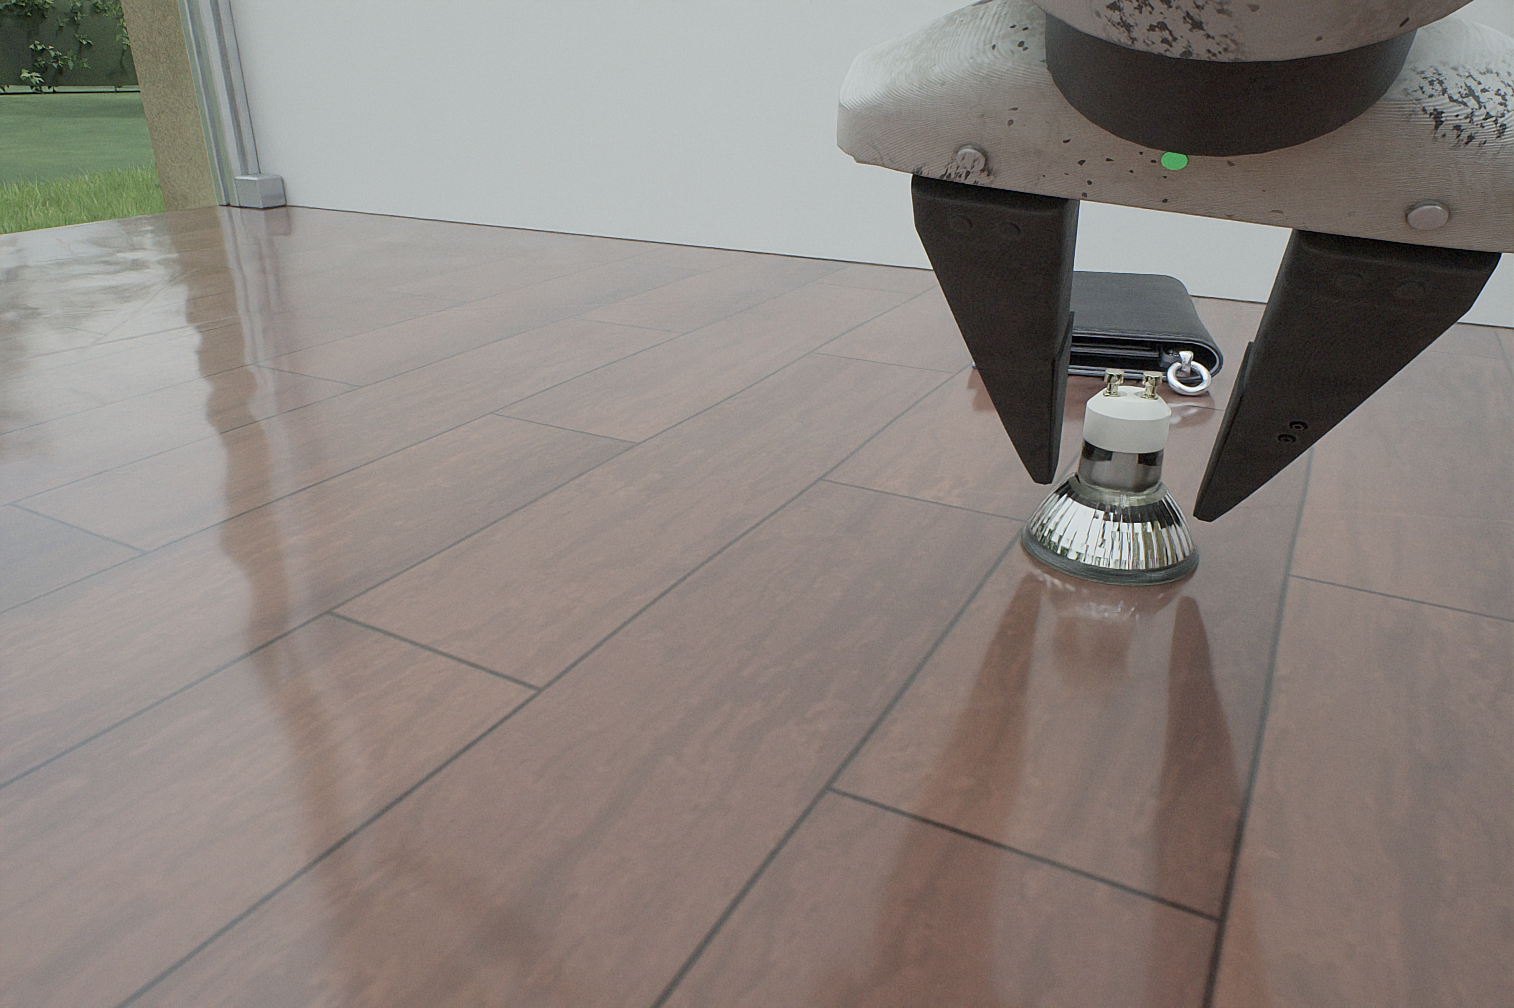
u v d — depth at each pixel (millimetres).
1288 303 206
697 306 597
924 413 425
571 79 775
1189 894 185
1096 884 187
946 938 175
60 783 212
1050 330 242
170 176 1716
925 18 640
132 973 169
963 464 373
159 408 430
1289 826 201
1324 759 219
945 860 192
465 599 282
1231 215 188
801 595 284
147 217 902
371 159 899
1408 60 163
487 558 305
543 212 830
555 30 767
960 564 301
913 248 694
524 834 198
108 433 402
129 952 173
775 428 408
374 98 873
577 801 207
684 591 287
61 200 6120
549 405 434
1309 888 186
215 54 911
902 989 166
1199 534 320
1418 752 222
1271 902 183
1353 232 181
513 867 191
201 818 203
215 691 242
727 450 386
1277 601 282
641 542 315
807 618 273
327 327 553
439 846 195
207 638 264
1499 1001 164
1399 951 173
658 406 433
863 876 189
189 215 912
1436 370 481
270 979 168
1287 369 223
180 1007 163
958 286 238
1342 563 302
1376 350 208
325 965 170
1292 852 194
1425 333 199
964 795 209
